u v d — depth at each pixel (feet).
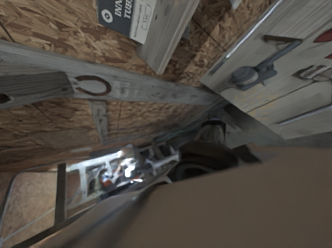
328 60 0.978
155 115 3.313
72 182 8.768
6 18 0.709
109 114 2.307
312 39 1.026
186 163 0.198
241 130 3.544
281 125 1.308
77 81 1.166
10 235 3.031
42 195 4.822
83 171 8.077
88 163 8.631
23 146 2.308
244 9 1.202
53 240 0.169
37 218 4.164
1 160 2.558
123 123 3.028
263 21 1.255
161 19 0.730
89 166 9.020
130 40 1.093
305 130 1.161
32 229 3.893
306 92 1.111
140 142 6.855
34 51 0.841
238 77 1.206
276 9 1.176
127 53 1.207
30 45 0.871
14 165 3.133
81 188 7.319
